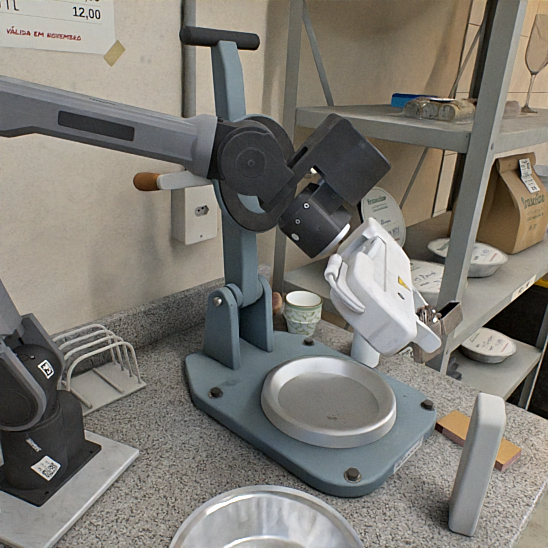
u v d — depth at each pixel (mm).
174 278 998
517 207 1306
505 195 1328
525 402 1724
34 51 690
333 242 488
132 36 786
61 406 584
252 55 976
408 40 1363
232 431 688
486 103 733
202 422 702
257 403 712
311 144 473
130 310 841
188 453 645
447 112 905
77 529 534
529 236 1386
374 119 868
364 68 1254
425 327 481
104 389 748
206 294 948
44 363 540
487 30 1522
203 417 711
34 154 730
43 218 767
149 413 712
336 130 454
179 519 553
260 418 683
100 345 804
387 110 1064
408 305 460
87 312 874
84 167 792
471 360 1554
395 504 590
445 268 838
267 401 689
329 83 1172
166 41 832
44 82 711
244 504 536
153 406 727
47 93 421
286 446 636
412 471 640
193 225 933
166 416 708
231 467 628
